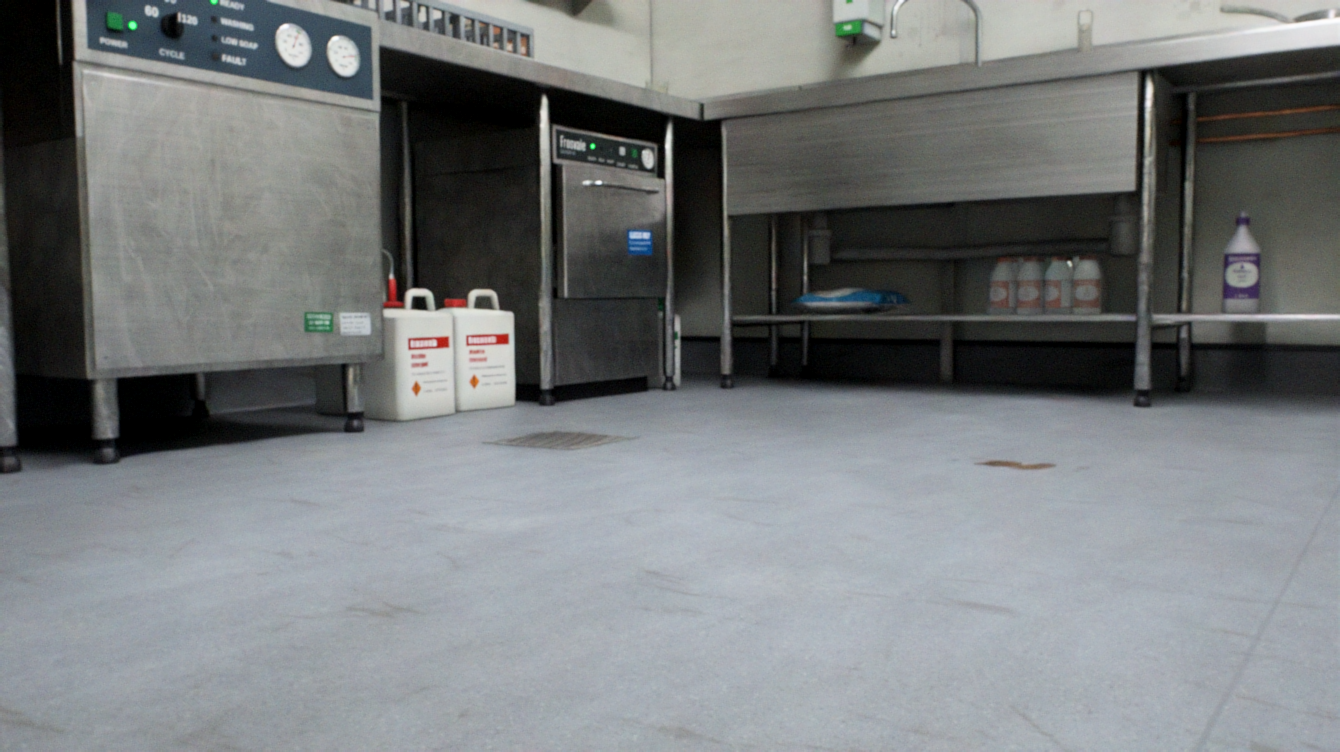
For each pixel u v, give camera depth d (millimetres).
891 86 3005
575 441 2143
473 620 949
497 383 2832
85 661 848
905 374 3722
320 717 729
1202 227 3178
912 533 1286
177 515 1433
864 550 1201
